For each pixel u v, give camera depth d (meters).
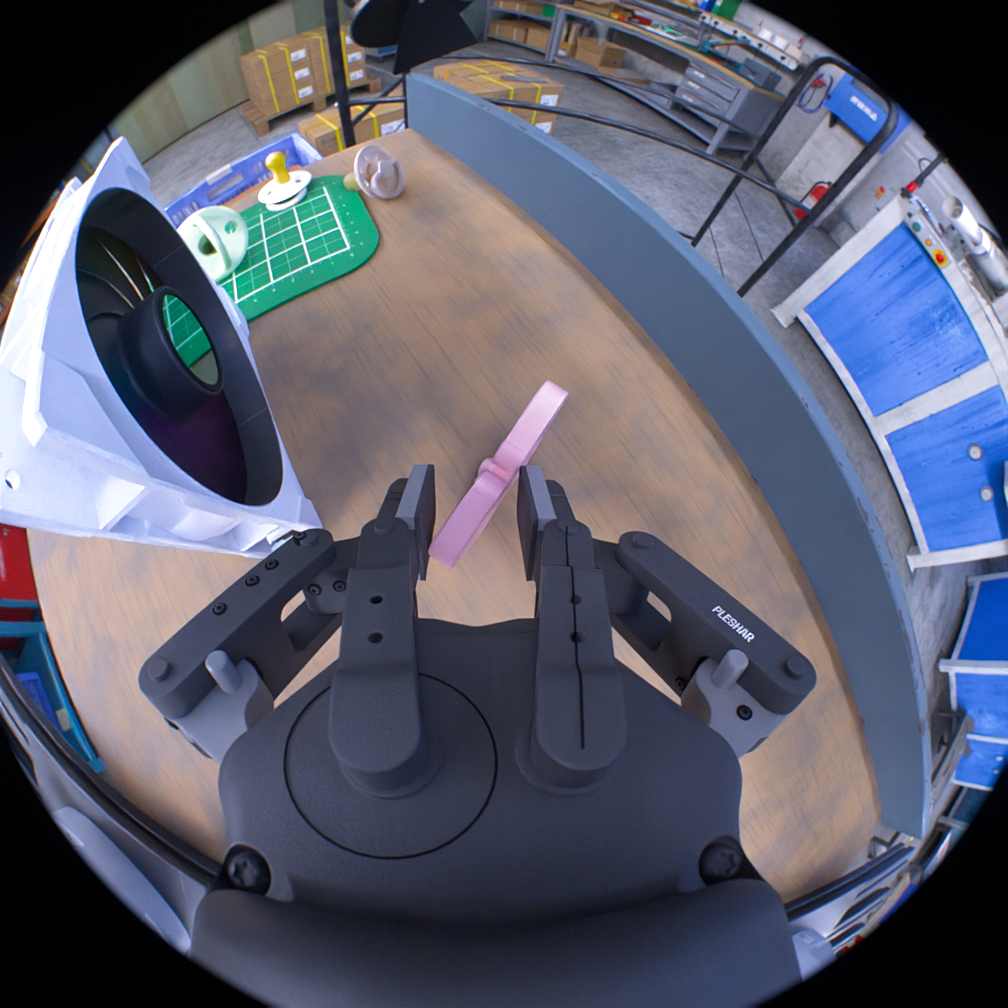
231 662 0.055
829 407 1.446
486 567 0.165
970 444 0.814
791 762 0.163
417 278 0.189
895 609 0.125
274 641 0.070
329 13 0.218
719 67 1.060
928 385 0.928
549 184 0.172
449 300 0.188
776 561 0.183
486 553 0.166
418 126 0.212
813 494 0.153
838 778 0.163
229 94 1.396
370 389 0.174
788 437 0.151
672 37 1.084
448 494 0.169
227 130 1.472
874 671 0.150
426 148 0.216
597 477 0.179
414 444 0.171
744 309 0.138
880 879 0.117
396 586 0.068
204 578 0.147
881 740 0.153
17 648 0.647
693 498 0.183
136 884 0.058
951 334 0.702
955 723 1.120
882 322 1.003
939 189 0.716
